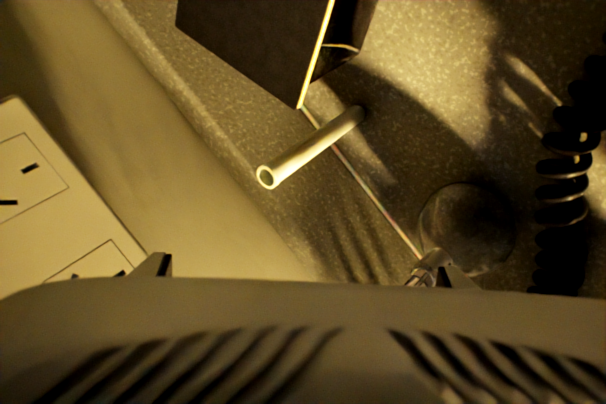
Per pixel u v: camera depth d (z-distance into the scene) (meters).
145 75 0.362
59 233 0.265
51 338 0.070
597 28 0.278
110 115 0.340
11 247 0.254
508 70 0.307
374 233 0.379
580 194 0.297
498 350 0.073
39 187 0.269
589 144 0.284
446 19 0.313
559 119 0.282
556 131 0.308
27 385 0.066
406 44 0.331
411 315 0.076
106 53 0.354
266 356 0.070
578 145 0.284
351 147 0.382
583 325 0.078
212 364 0.069
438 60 0.325
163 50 0.352
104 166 0.326
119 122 0.341
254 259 0.350
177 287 0.079
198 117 0.354
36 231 0.261
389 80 0.347
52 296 0.077
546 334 0.075
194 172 0.353
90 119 0.333
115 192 0.324
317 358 0.071
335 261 0.355
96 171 0.323
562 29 0.286
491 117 0.323
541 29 0.290
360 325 0.074
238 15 0.302
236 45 0.312
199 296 0.077
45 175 0.272
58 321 0.073
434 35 0.320
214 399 0.067
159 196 0.336
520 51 0.300
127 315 0.074
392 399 0.068
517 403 0.069
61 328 0.072
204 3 0.311
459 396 0.071
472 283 0.214
